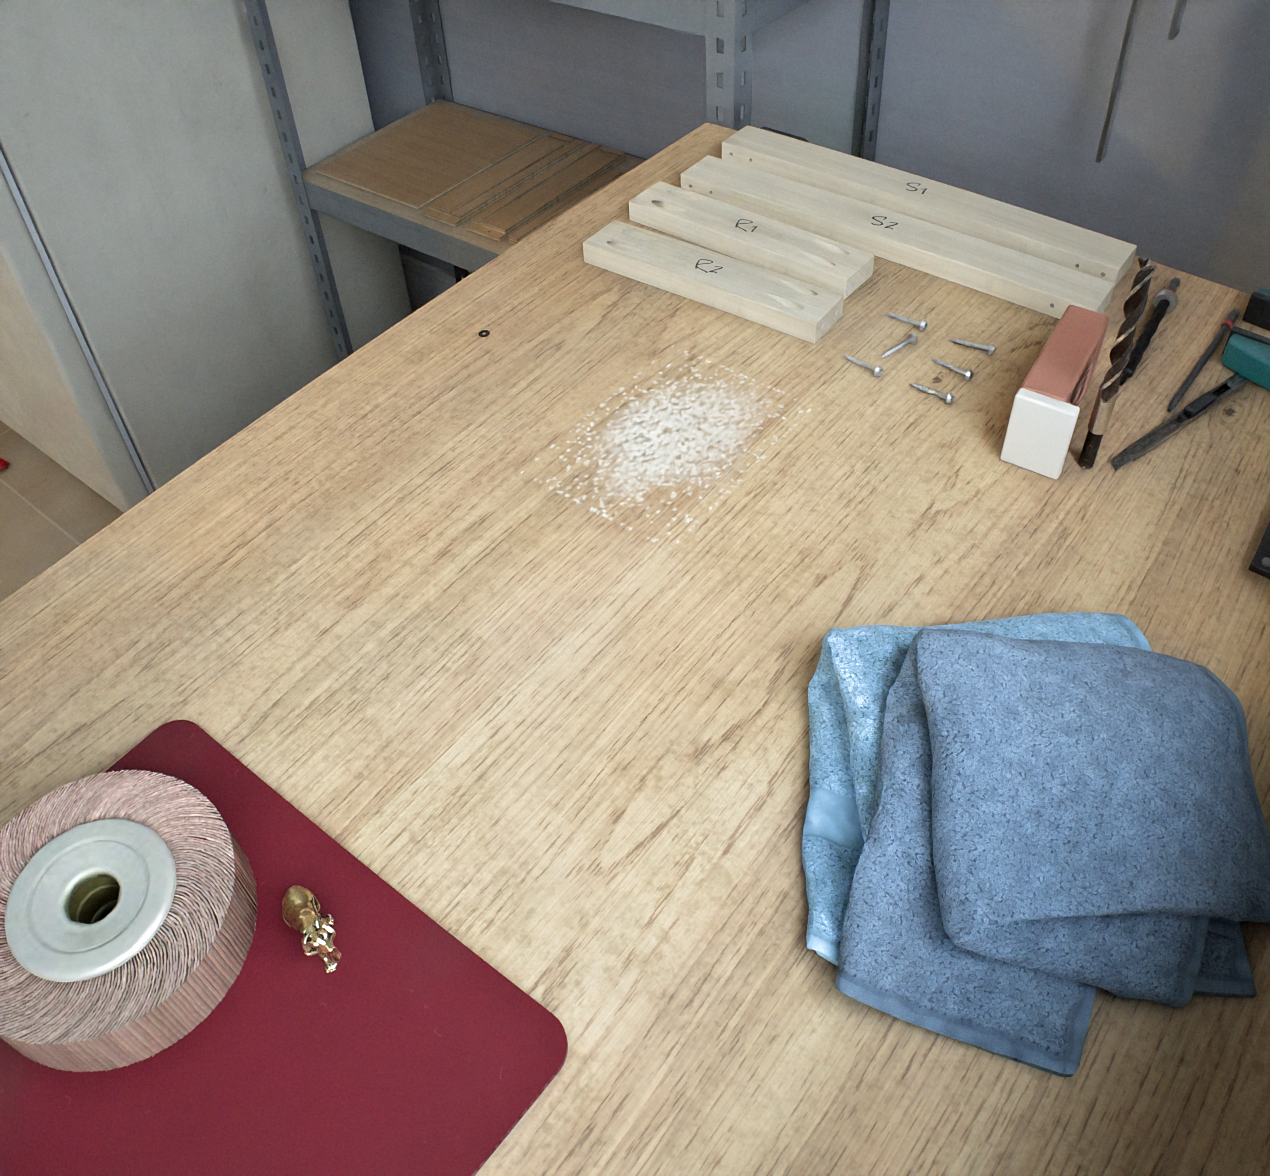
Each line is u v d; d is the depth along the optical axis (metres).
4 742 0.588
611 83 1.695
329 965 0.487
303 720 0.591
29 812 0.508
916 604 0.629
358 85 1.897
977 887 0.447
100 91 1.523
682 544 0.671
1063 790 0.473
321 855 0.529
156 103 1.603
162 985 0.446
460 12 1.799
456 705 0.595
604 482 0.712
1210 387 0.755
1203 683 0.532
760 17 1.114
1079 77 1.239
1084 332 0.714
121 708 0.602
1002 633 0.572
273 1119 0.442
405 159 1.769
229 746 0.581
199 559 0.681
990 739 0.482
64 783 0.568
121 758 0.573
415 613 0.642
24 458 2.120
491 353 0.816
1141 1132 0.425
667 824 0.539
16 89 1.424
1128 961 0.454
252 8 1.552
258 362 1.991
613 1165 0.429
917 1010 0.460
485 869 0.526
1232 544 0.650
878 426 0.739
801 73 1.474
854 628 0.569
